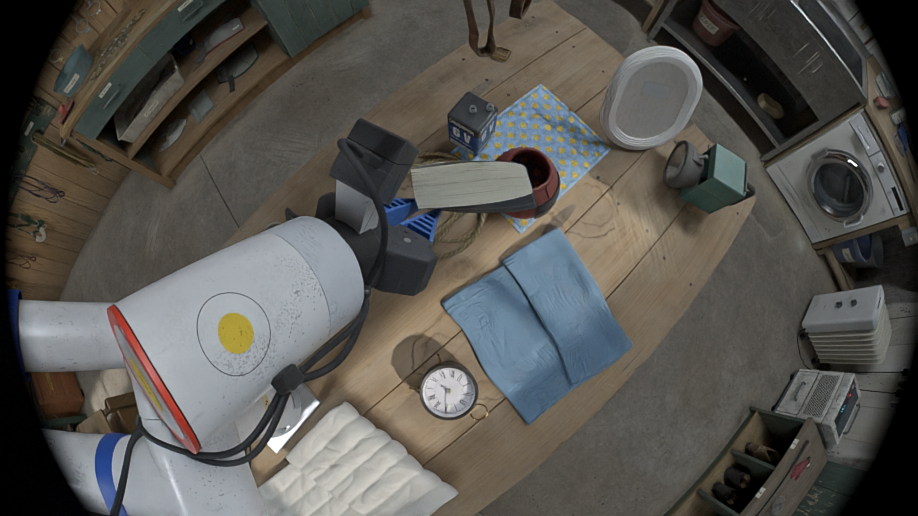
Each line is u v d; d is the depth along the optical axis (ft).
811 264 4.737
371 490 1.745
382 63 5.333
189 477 0.472
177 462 0.470
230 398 0.394
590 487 4.132
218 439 0.567
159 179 4.528
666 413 4.323
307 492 1.767
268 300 0.484
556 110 2.255
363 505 1.722
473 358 1.980
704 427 4.255
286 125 5.125
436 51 5.377
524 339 1.985
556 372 1.951
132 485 0.400
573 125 2.236
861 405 2.607
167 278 0.404
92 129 2.667
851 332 3.120
